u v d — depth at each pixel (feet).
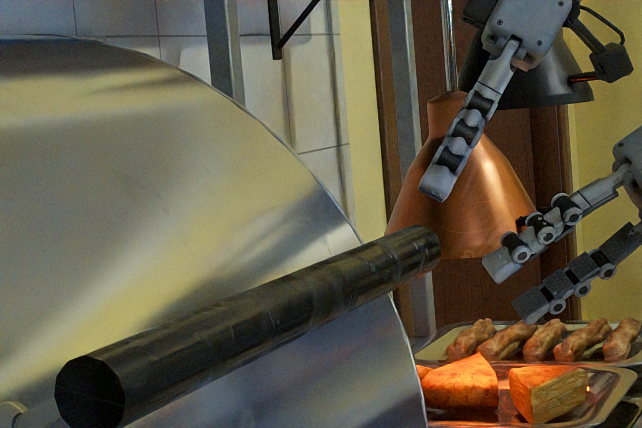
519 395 4.385
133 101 1.888
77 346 1.365
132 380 1.092
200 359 1.192
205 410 1.504
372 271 1.581
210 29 4.248
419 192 4.331
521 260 3.334
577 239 10.139
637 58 9.971
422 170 4.353
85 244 1.487
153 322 1.496
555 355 5.004
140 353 1.124
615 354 4.910
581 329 5.219
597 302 10.325
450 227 4.236
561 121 9.688
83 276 1.443
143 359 1.119
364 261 1.579
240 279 1.703
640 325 5.370
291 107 5.521
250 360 1.309
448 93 4.399
